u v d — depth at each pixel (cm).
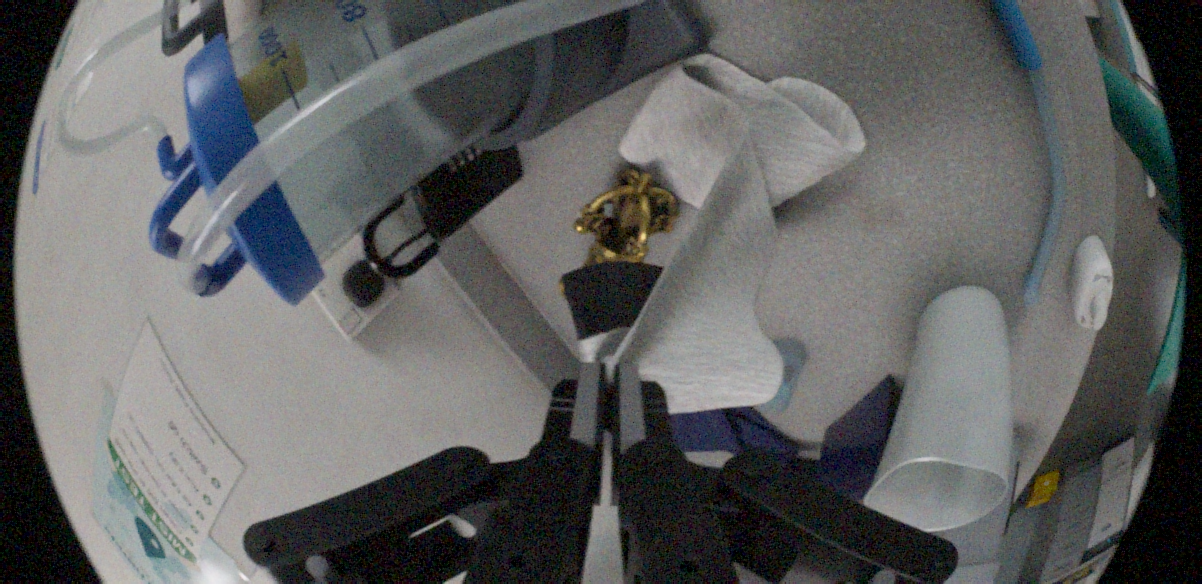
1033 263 9.6
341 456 31.6
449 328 41.8
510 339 44.3
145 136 14.5
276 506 24.4
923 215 14.5
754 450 36.3
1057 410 8.7
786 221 20.5
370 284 31.8
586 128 24.9
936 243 14.6
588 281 13.2
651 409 9.5
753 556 6.1
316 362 32.0
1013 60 5.7
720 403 12.4
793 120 15.9
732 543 6.3
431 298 41.0
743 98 17.1
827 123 15.2
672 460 7.0
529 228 36.9
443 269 40.6
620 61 17.7
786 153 17.0
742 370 12.6
